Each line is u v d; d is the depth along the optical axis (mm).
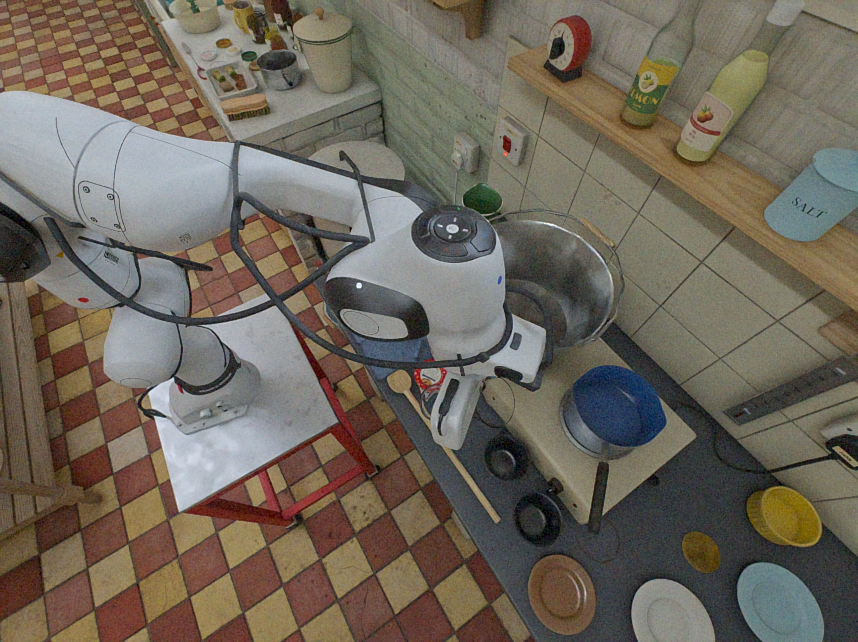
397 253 333
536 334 428
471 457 852
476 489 807
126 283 588
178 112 2994
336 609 1424
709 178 581
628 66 673
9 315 1891
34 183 325
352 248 362
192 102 3057
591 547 763
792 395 661
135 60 3393
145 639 1393
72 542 1551
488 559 757
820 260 501
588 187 864
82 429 1777
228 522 1575
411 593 1444
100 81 3236
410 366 389
